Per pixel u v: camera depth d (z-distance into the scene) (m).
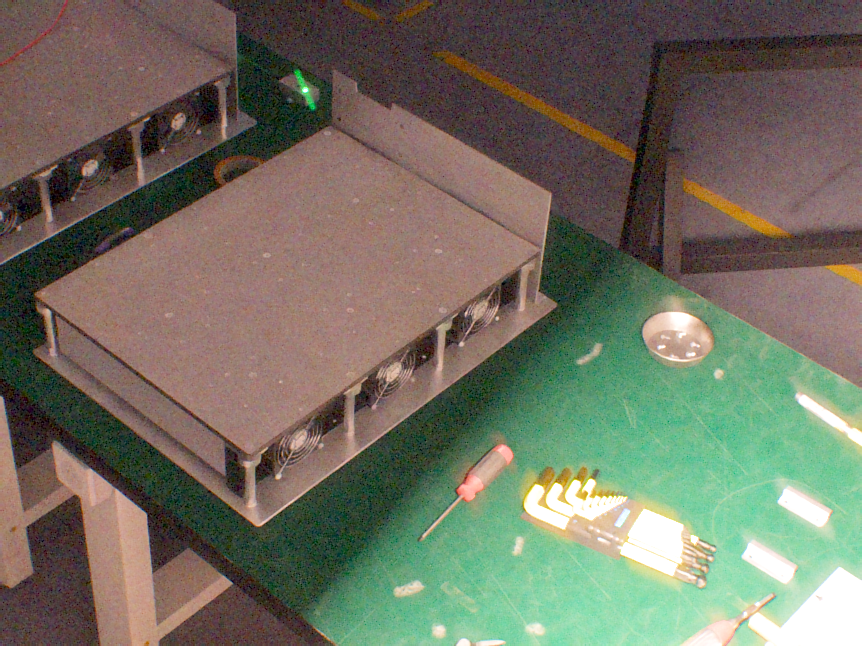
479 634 2.089
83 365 2.375
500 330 2.504
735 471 2.324
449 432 2.352
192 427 2.233
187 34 2.843
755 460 2.342
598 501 2.230
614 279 2.623
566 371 2.459
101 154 2.697
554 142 4.252
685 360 2.440
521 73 4.483
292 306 2.348
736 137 4.312
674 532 2.193
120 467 2.269
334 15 4.653
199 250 2.430
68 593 3.093
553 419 2.382
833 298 3.848
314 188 2.555
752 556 2.208
